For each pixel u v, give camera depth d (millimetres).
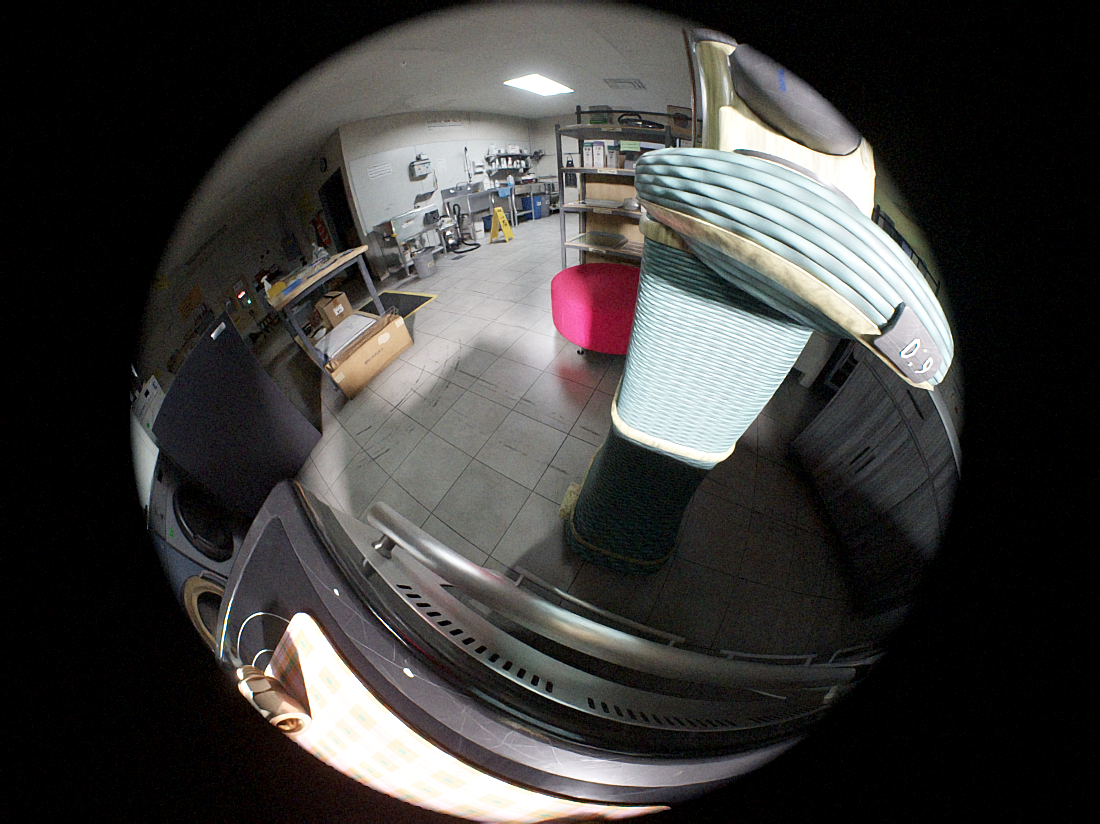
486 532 957
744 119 55
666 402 388
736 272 114
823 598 476
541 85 1563
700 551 827
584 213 1872
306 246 3537
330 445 1259
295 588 83
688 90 1006
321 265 1286
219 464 533
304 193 2150
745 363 270
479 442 1234
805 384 1318
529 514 1000
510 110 2638
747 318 229
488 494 1063
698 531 881
